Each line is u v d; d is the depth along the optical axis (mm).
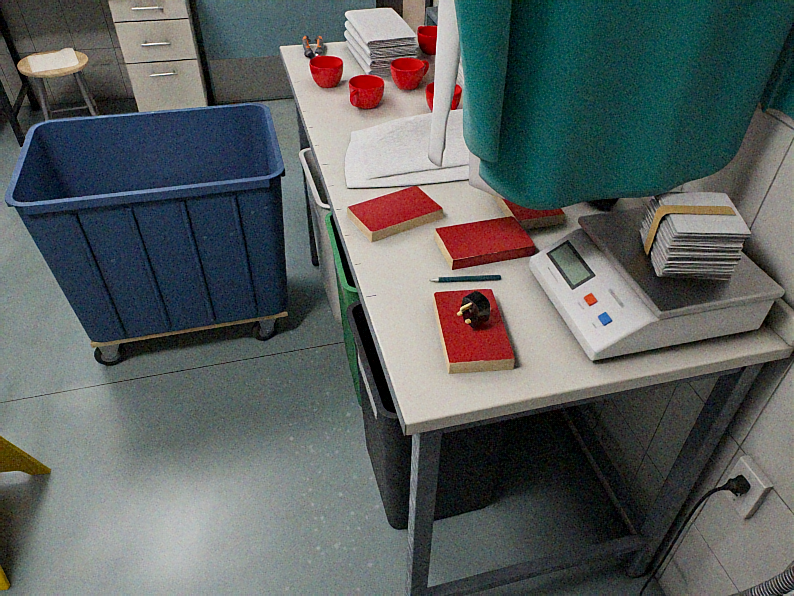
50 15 3484
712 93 984
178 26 3200
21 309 2453
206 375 2216
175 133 2190
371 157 1543
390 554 1744
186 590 1665
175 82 3368
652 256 1094
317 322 2425
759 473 1253
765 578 1302
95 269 1899
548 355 1079
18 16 3451
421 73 1847
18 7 3425
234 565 1715
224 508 1839
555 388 1024
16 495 1865
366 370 1499
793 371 1142
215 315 2161
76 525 1797
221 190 1821
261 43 3652
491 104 855
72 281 1920
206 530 1788
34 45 3556
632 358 1077
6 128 3540
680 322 1043
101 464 1944
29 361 2254
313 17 3634
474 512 1841
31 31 3510
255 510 1835
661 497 1484
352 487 1895
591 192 1037
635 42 879
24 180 1852
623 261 1098
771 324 1135
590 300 1094
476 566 1723
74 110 3724
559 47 849
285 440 2017
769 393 1206
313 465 1950
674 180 1065
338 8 3638
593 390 1038
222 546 1754
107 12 3541
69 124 2087
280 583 1681
